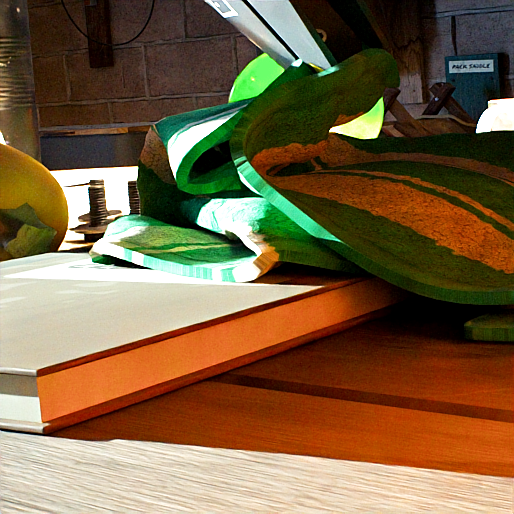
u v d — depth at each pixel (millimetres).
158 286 394
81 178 1113
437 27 3683
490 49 3581
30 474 252
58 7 4753
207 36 4288
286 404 298
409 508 218
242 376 330
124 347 302
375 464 246
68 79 4770
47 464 259
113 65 4596
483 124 708
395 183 427
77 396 294
